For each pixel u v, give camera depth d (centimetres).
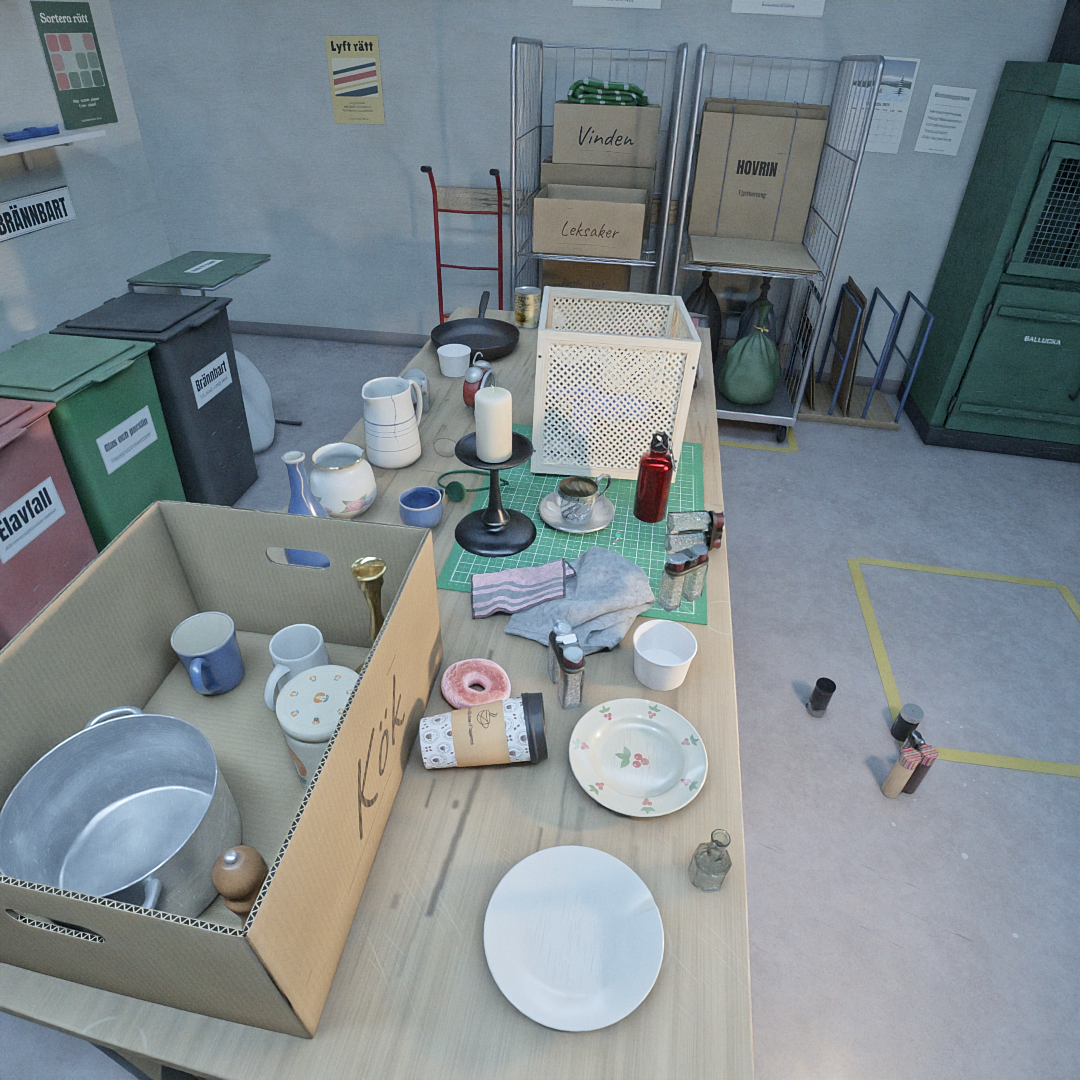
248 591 96.4
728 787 83.3
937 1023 136.2
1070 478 323.7
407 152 365.0
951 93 304.1
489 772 84.3
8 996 61.1
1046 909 155.5
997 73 295.8
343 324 433.7
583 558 114.1
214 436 264.6
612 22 313.2
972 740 196.6
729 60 314.1
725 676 98.1
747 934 69.0
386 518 127.8
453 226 385.0
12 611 180.8
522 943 67.3
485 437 109.7
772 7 298.0
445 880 73.1
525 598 108.2
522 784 83.1
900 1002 139.8
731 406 337.8
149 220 285.7
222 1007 57.9
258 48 344.8
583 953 66.7
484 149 357.6
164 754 77.7
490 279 399.8
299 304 430.5
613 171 318.1
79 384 193.7
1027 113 268.3
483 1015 62.5
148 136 381.6
